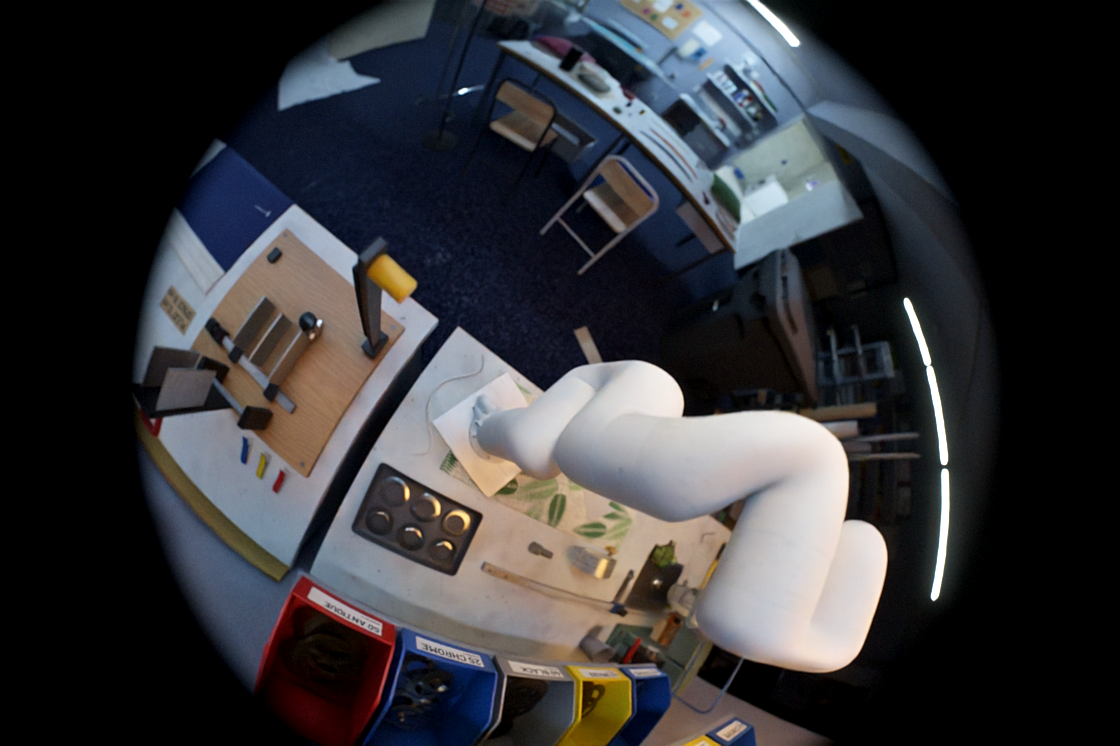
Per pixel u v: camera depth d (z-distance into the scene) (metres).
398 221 1.276
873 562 0.117
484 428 0.516
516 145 1.730
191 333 0.234
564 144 1.799
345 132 1.036
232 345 0.286
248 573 0.225
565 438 0.274
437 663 0.228
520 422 0.344
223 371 0.271
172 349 0.119
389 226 1.249
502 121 1.171
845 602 0.113
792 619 0.096
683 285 2.482
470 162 1.524
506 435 0.349
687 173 1.477
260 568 0.250
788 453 0.141
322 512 0.511
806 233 2.257
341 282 0.426
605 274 1.986
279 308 0.354
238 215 0.278
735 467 0.152
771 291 1.255
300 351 0.370
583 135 1.897
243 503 0.288
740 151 2.403
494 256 1.567
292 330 0.370
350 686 0.151
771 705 2.221
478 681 0.233
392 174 1.246
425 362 1.327
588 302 1.874
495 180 1.612
